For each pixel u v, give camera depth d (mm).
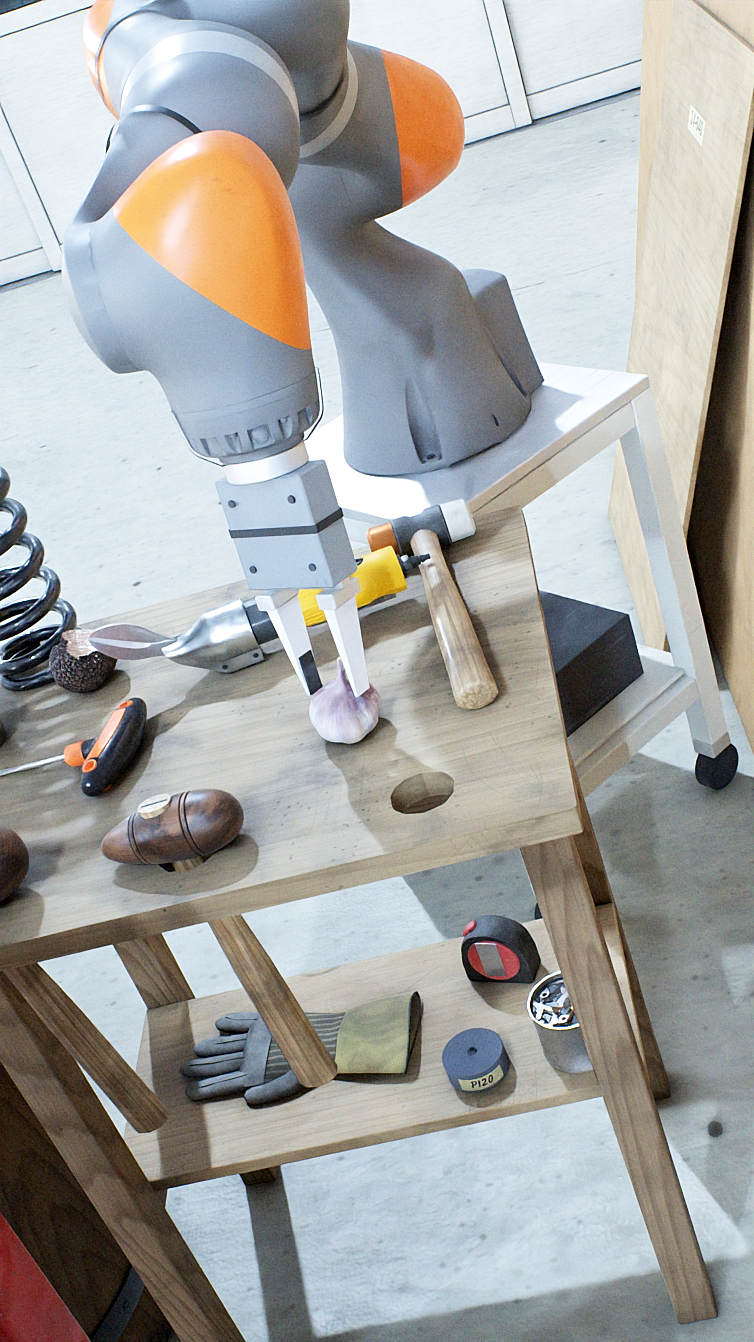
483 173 5263
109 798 1167
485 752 1071
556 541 2900
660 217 2486
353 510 1750
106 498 3771
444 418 1753
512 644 1180
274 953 2138
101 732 1201
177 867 1080
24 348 5134
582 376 1873
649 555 1954
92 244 975
